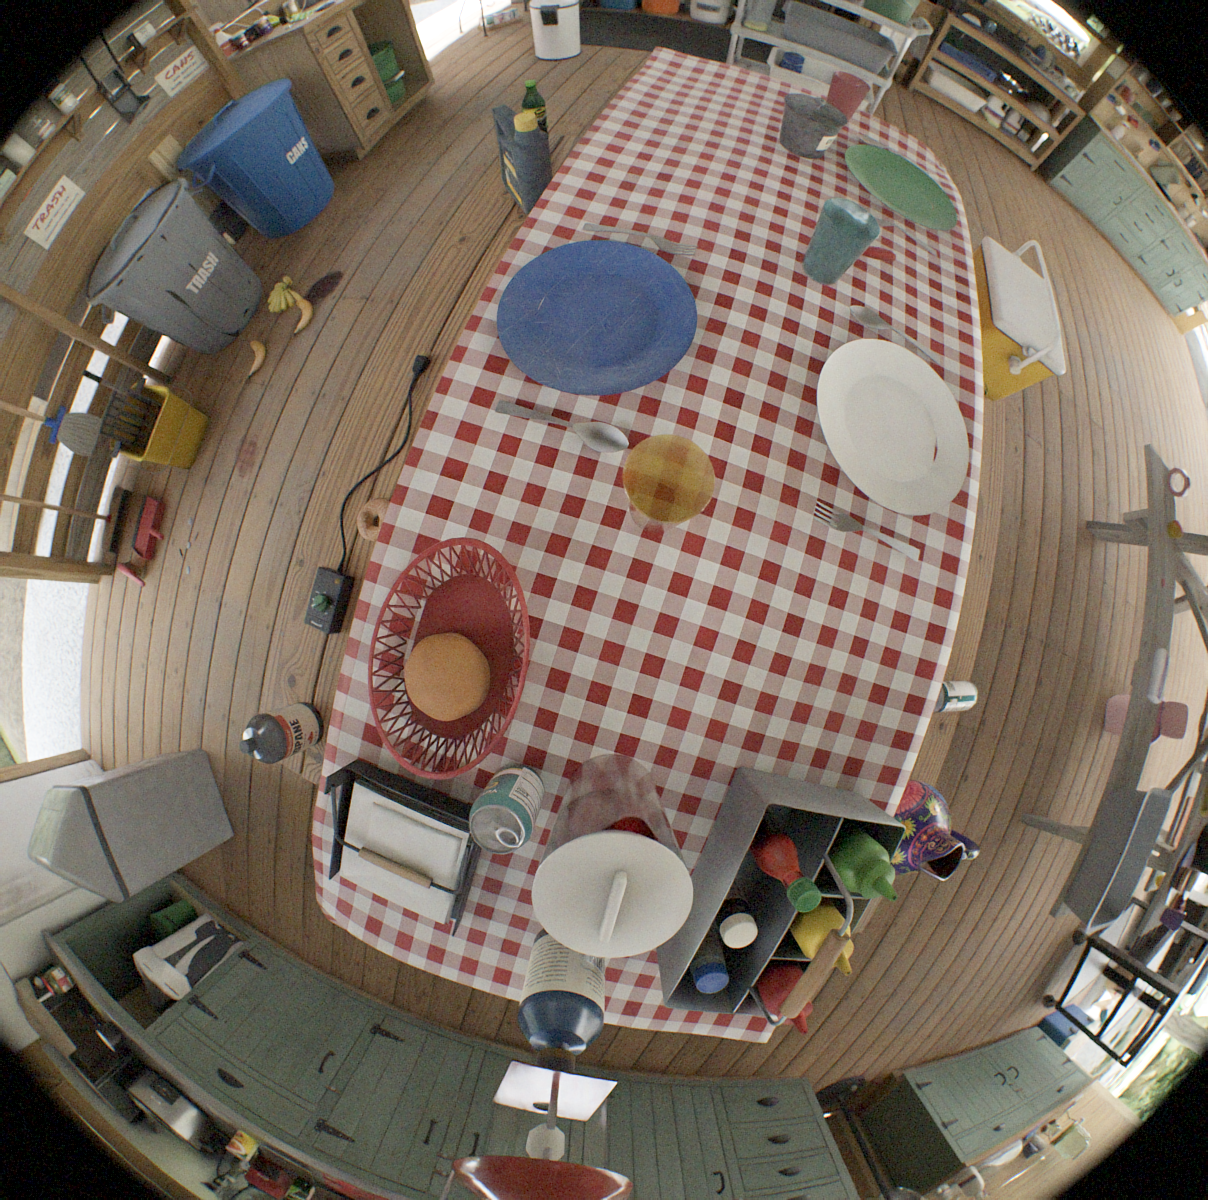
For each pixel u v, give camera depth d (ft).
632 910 0.971
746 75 1.809
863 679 1.702
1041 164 4.296
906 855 2.043
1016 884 4.010
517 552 1.728
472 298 2.824
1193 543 2.542
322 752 2.716
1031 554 4.181
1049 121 2.759
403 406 2.802
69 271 1.886
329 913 1.670
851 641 1.709
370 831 1.583
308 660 2.739
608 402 1.748
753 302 1.764
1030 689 4.120
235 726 4.157
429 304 2.826
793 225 1.784
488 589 1.713
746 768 1.662
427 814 1.603
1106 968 3.174
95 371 4.398
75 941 1.578
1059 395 4.261
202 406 4.305
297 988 3.360
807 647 1.710
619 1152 2.391
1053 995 3.829
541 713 1.707
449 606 1.712
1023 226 4.400
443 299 2.827
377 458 2.785
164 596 4.217
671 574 1.723
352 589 2.754
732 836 1.463
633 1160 2.279
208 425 4.292
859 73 2.827
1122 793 2.441
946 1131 1.920
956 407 1.677
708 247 1.777
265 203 3.560
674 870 0.980
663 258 1.774
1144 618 2.795
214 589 4.215
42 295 1.542
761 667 1.709
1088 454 4.228
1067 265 4.376
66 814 1.806
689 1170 2.126
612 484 1.736
